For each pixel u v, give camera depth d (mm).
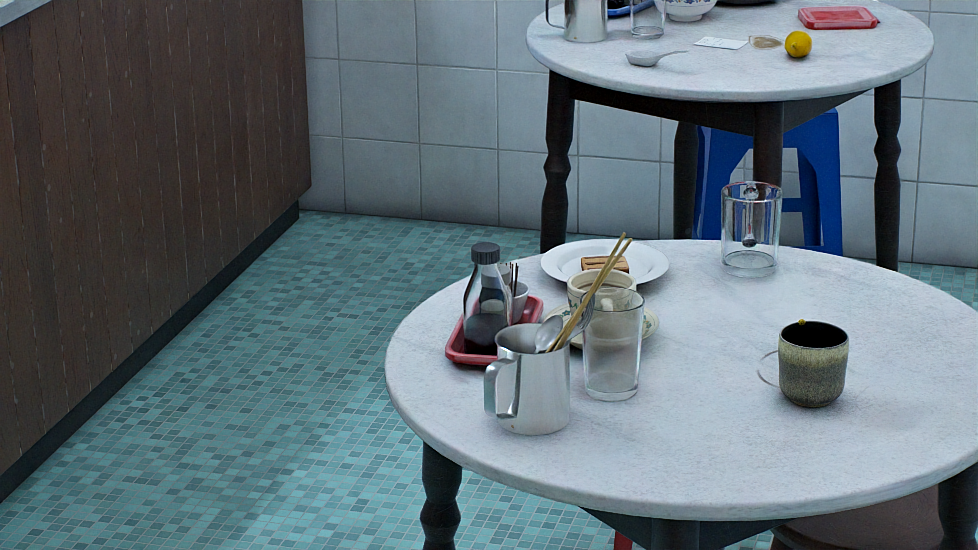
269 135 4678
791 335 2294
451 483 2520
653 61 3534
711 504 2067
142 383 4120
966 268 4636
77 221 3778
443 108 4853
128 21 3909
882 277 2626
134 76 3957
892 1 4458
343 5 4825
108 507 3633
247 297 4536
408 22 4795
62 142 3691
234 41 4426
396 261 4727
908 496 2698
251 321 4409
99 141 3836
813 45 3659
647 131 4731
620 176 4792
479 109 4828
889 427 2222
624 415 2259
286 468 3763
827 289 2591
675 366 2379
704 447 2183
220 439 3879
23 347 3618
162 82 4085
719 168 4270
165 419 3963
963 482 2393
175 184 4192
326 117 4948
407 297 4523
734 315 2517
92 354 3890
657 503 2075
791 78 3467
